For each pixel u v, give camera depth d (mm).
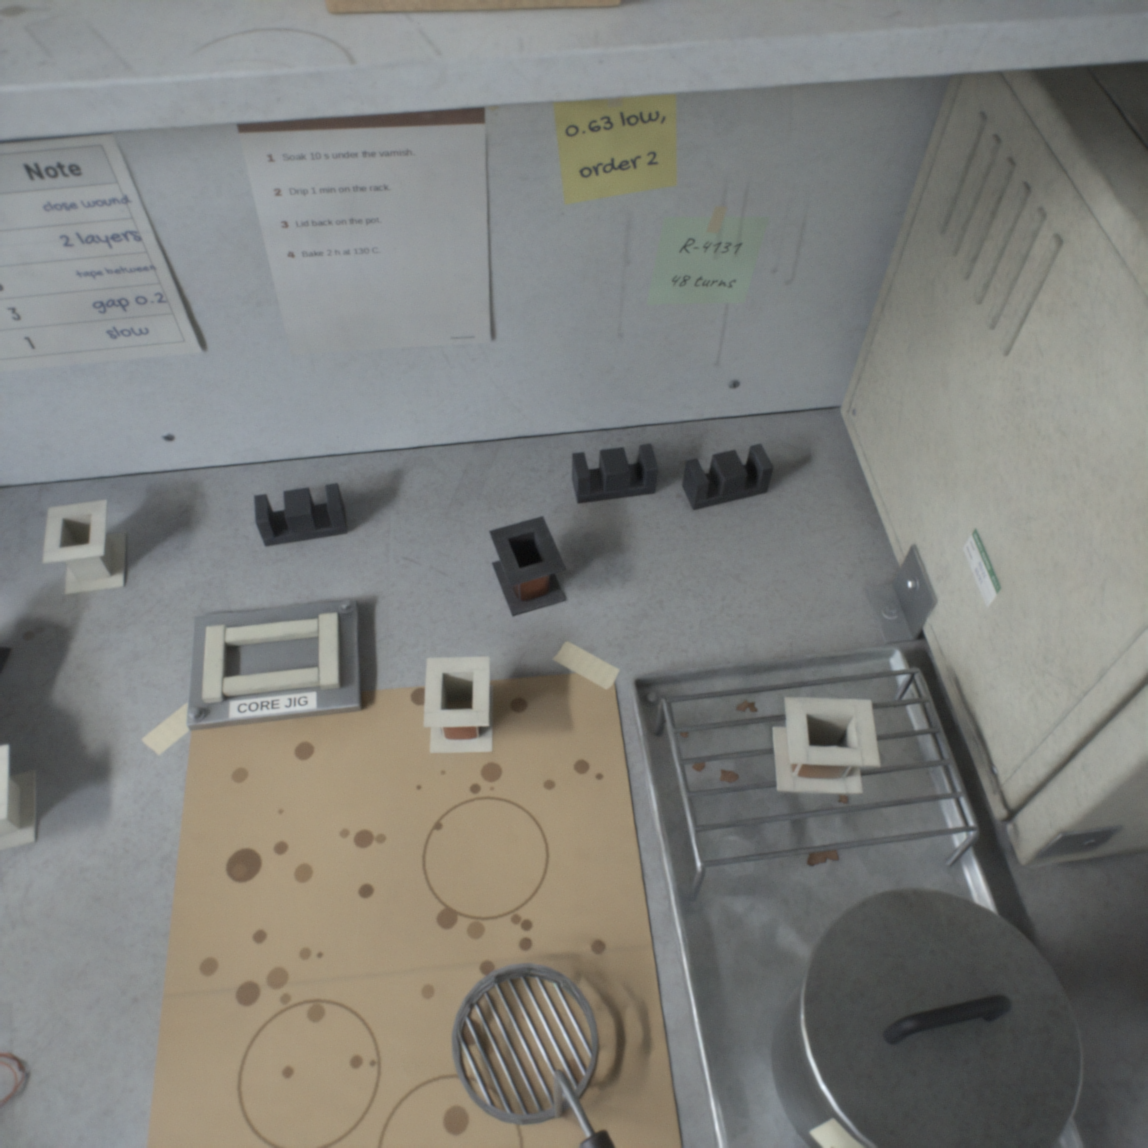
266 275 711
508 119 641
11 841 680
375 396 820
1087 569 547
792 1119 583
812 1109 540
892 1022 502
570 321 783
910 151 701
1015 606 625
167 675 751
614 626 780
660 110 649
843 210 733
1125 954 651
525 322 778
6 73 363
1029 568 605
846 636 777
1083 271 523
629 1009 628
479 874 673
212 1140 586
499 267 733
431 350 788
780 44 385
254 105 376
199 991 630
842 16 391
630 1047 616
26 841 680
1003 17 392
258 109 377
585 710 739
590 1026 621
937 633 737
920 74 403
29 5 388
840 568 812
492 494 848
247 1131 589
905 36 389
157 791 702
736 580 804
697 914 657
